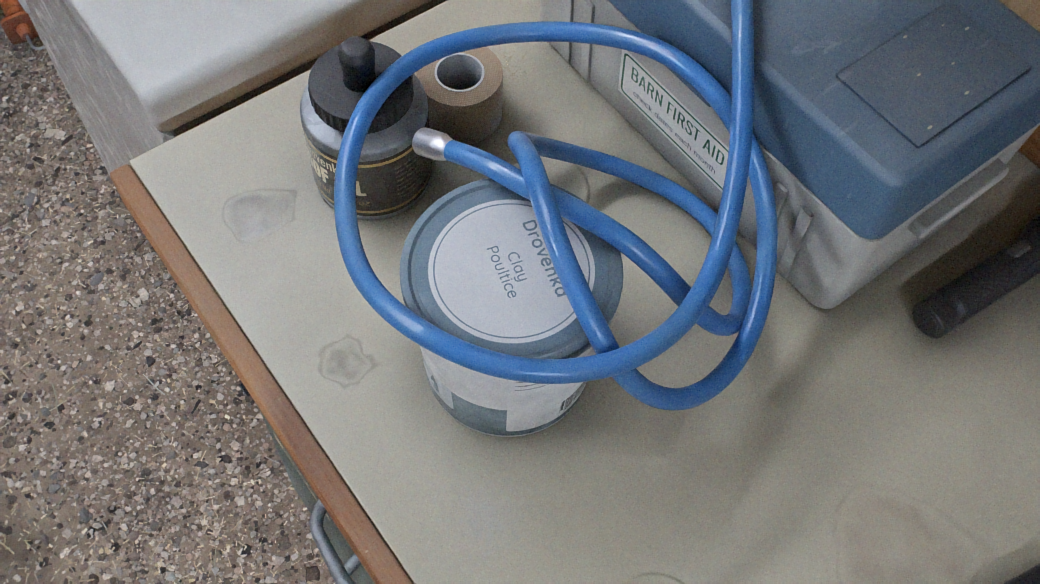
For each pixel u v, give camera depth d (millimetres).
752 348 745
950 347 811
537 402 710
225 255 828
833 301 805
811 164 721
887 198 686
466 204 701
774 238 758
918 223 742
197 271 821
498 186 709
